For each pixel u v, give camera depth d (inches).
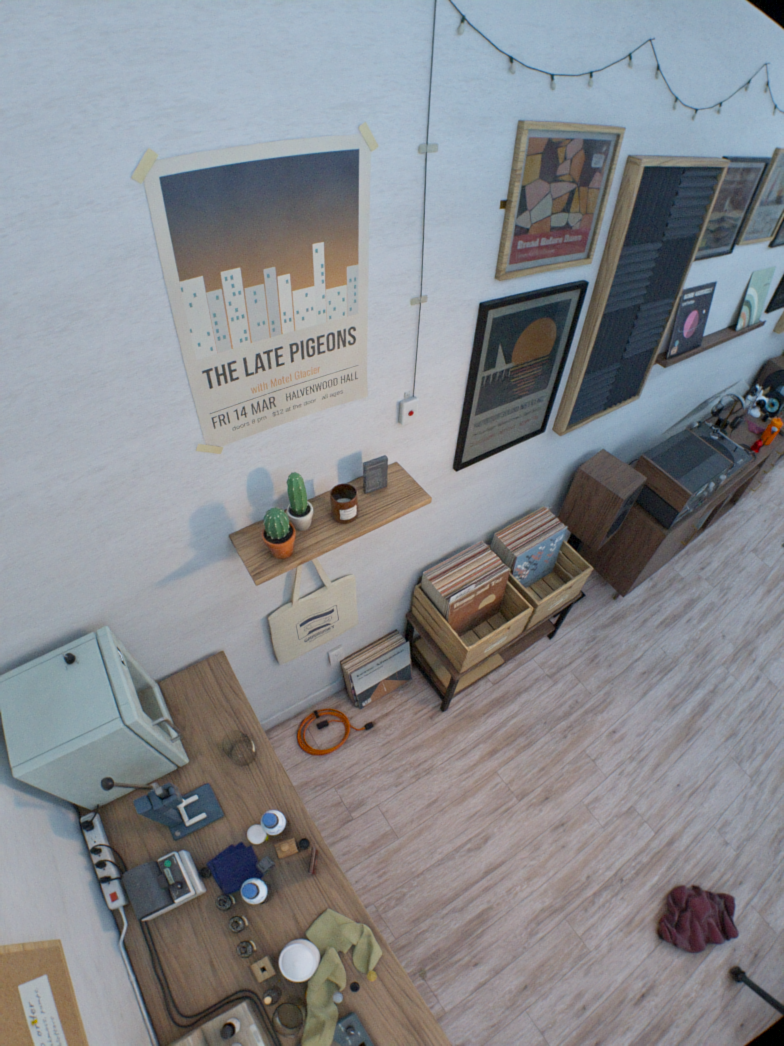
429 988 63.10
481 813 81.55
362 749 89.43
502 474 75.17
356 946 41.93
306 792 84.10
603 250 52.72
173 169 26.44
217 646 64.41
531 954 65.80
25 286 26.20
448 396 56.03
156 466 41.12
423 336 47.78
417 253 40.66
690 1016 58.07
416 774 86.37
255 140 27.76
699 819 77.96
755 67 43.91
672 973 62.13
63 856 41.52
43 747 39.21
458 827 80.07
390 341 46.02
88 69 20.54
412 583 83.25
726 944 64.01
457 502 73.31
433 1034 36.85
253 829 47.81
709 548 120.00
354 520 52.81
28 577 40.46
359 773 86.50
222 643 64.58
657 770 84.76
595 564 107.04
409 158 33.95
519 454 73.95
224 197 29.34
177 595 53.47
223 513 49.25
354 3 24.35
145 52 21.31
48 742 39.56
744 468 98.87
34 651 46.46
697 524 113.60
